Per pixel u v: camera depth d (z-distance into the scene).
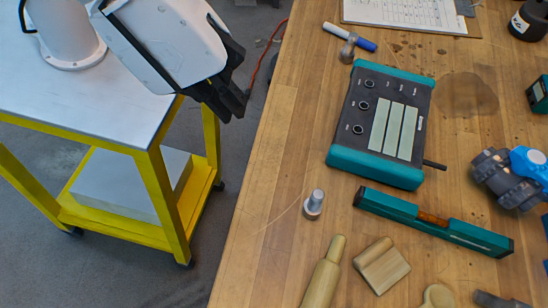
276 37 2.138
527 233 0.636
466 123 0.748
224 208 1.568
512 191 0.613
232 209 1.569
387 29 0.876
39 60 0.796
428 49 0.852
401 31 0.876
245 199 0.622
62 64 0.783
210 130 1.214
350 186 0.652
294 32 0.845
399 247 0.602
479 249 0.603
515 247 0.621
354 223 0.616
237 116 0.437
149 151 0.727
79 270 1.399
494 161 0.624
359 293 0.560
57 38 0.737
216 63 0.367
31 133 1.678
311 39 0.838
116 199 1.213
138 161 0.762
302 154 0.677
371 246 0.581
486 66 0.837
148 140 0.718
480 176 0.640
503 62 0.848
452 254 0.605
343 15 0.883
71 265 1.406
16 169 1.041
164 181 0.861
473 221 0.638
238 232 0.591
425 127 0.680
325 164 0.671
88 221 1.283
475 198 0.661
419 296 0.566
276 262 0.572
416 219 0.606
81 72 0.789
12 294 1.344
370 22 0.876
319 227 0.607
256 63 2.019
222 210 1.563
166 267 1.427
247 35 2.125
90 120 0.730
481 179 0.641
